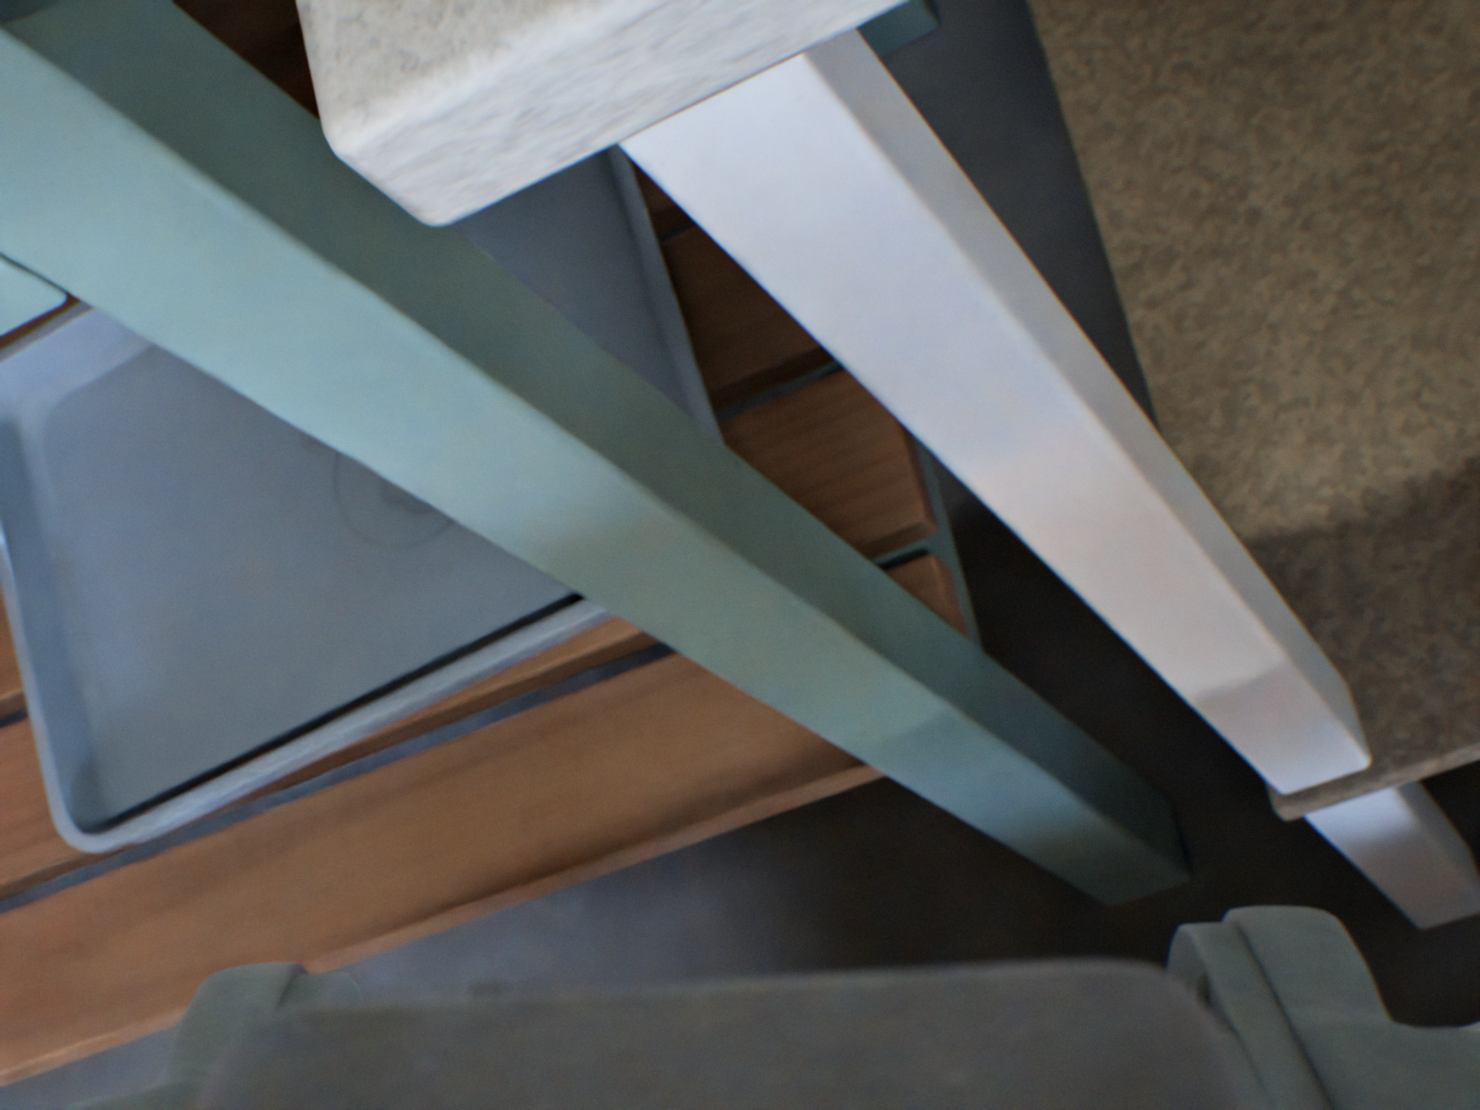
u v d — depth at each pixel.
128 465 1.013
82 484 1.023
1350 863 1.055
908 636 0.766
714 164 0.360
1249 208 0.811
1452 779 1.041
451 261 0.518
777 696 0.739
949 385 0.446
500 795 0.909
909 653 0.760
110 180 0.419
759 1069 0.071
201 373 1.003
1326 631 0.777
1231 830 1.081
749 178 0.366
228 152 0.437
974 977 0.076
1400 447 0.775
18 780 1.018
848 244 0.391
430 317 0.498
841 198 0.377
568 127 0.300
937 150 0.413
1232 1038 0.145
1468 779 1.038
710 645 0.687
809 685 0.736
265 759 0.922
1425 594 0.764
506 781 0.908
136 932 0.977
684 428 0.627
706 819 0.868
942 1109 0.067
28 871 1.008
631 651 0.909
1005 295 0.428
